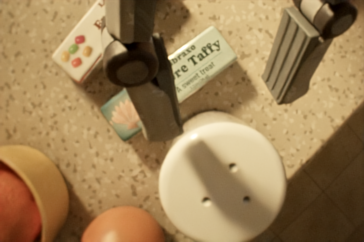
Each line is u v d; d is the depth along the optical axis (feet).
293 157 0.565
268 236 3.481
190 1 0.574
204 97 0.563
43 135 0.542
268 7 0.582
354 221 3.549
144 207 0.543
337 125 0.574
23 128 0.540
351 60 0.584
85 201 0.538
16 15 0.554
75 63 0.503
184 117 0.559
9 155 0.427
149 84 0.190
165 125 0.243
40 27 0.555
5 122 0.538
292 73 0.260
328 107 0.575
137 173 0.547
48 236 0.410
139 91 0.194
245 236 0.327
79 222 0.534
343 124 0.578
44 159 0.510
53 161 0.539
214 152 0.331
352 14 0.205
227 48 0.519
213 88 0.565
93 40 0.507
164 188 0.327
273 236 3.484
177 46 0.567
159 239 0.445
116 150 0.548
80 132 0.546
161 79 0.193
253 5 0.580
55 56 0.502
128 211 0.463
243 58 0.572
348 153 3.604
